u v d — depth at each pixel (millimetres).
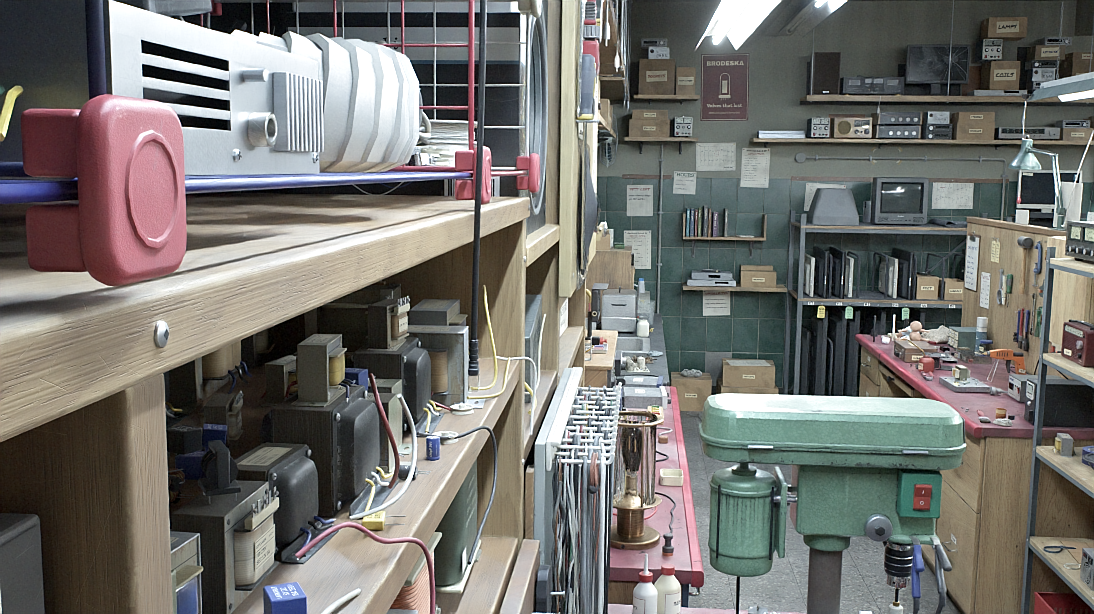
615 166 8255
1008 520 4098
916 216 7641
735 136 8143
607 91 7276
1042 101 7558
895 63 7968
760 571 1701
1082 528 4076
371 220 612
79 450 261
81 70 309
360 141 564
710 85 8108
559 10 1560
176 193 252
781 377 8350
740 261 8262
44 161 224
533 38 1433
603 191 8289
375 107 569
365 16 1132
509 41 1125
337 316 1067
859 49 7979
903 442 1622
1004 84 7607
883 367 5747
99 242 223
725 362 8096
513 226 1113
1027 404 4140
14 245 401
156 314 264
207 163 372
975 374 5108
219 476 498
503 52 1127
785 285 8255
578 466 1246
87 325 231
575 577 1224
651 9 8078
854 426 1629
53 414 219
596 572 1258
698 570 2576
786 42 8020
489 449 1147
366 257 464
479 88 701
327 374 641
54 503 264
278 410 628
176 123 252
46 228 226
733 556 1693
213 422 773
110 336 241
